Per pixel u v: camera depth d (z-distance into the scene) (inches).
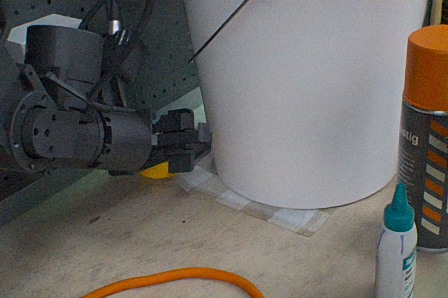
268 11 21.66
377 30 22.34
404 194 19.49
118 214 27.19
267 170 25.65
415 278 22.44
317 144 24.43
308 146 24.49
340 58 22.46
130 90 30.88
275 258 23.88
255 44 22.57
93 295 22.47
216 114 26.07
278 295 22.17
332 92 23.18
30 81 17.92
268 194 26.37
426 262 23.12
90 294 22.48
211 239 25.17
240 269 23.49
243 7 21.97
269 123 24.28
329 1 21.22
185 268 23.25
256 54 22.78
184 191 28.34
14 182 26.79
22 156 17.73
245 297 22.21
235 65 23.57
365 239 24.47
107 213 27.32
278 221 25.81
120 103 23.21
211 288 22.73
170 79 33.06
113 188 29.02
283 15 21.59
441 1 60.39
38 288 23.53
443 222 22.79
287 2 21.30
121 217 26.98
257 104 24.01
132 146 22.60
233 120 25.24
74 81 20.32
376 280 20.81
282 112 23.80
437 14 60.90
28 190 27.68
